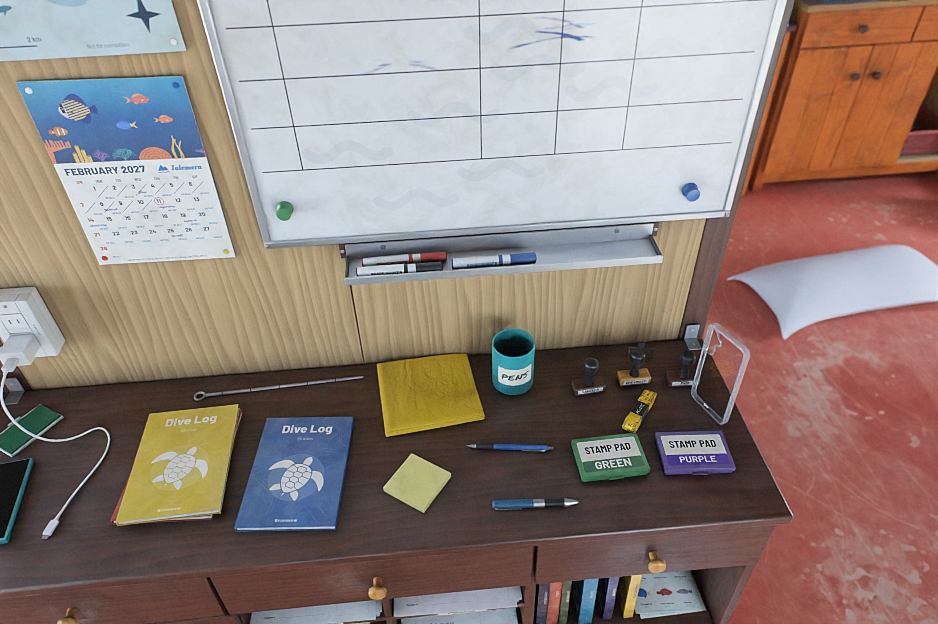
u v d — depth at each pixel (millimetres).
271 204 1030
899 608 1760
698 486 1053
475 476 1076
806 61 2887
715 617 1305
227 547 993
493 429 1147
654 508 1025
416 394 1196
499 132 986
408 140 982
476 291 1190
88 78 900
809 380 2365
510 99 955
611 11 890
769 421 2231
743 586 1199
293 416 1180
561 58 924
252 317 1184
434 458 1104
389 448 1122
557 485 1060
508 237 1100
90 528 1024
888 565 1848
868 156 3217
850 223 3085
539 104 964
